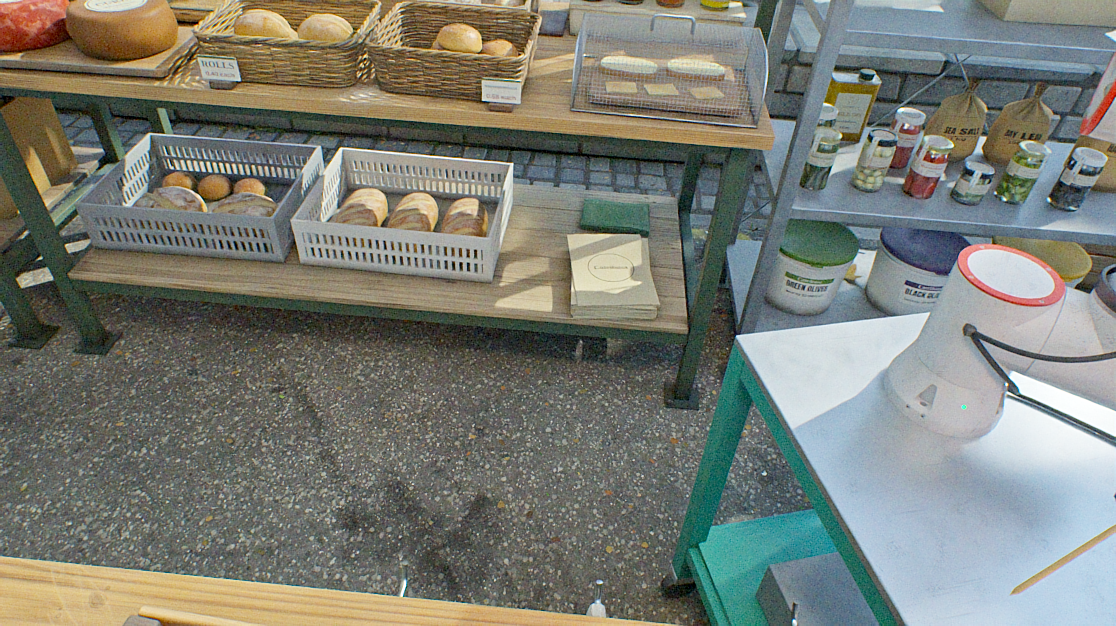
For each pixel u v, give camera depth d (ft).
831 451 2.993
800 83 8.817
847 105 6.039
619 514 5.460
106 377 6.253
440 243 5.903
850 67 8.655
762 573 4.358
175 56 4.844
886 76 8.704
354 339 6.760
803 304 6.413
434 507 5.428
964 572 2.601
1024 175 5.431
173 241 6.124
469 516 5.384
